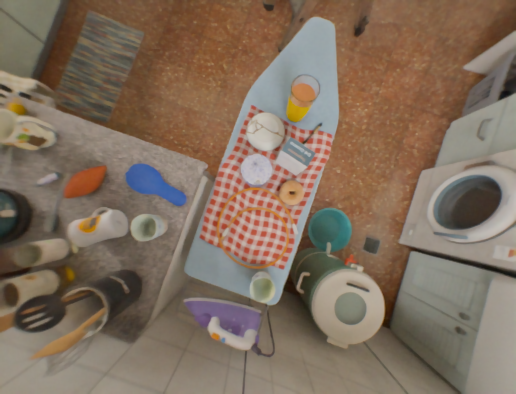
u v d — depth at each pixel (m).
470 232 1.048
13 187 0.677
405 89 1.631
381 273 1.549
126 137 0.687
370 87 1.631
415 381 0.959
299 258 1.401
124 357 0.556
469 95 1.616
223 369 0.627
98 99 1.613
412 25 1.660
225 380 0.592
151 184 0.671
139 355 0.576
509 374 0.822
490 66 1.573
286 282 1.543
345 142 1.605
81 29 1.651
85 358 0.522
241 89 1.628
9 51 1.386
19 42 1.416
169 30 1.653
